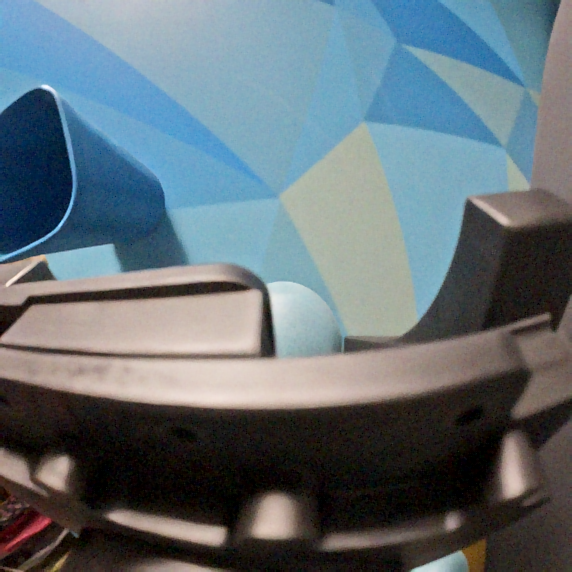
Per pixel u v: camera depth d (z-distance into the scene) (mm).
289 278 159
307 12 141
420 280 126
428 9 102
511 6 61
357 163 140
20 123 122
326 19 137
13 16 258
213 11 168
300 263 156
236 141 168
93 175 106
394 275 133
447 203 117
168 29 183
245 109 165
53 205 168
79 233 114
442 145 115
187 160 182
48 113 121
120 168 131
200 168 179
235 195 170
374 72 129
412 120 122
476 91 98
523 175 87
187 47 178
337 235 147
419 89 117
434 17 101
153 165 192
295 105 152
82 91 215
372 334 139
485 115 97
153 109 190
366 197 139
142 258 198
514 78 78
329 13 135
